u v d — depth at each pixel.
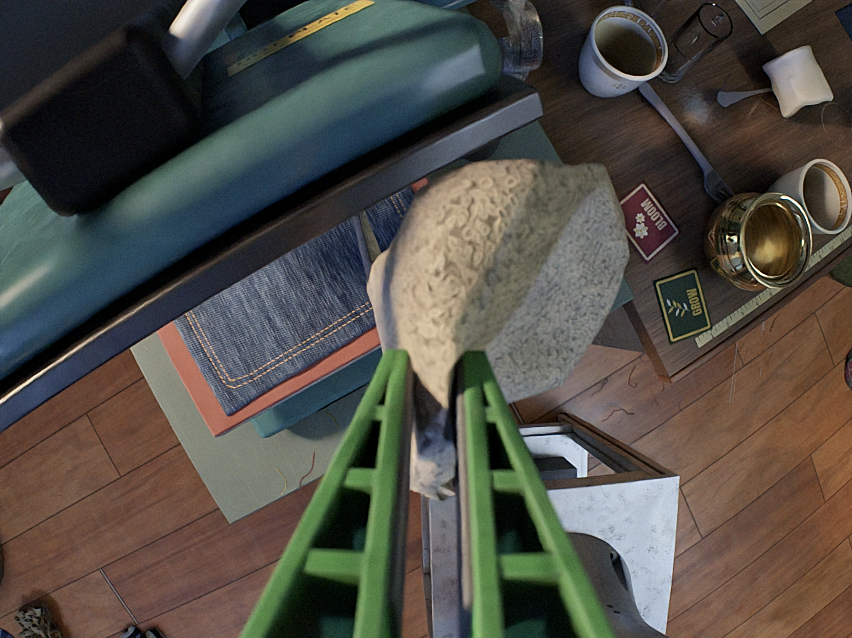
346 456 0.072
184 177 0.151
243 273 0.168
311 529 0.061
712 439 1.380
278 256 0.169
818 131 0.601
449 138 0.167
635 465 0.864
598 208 0.114
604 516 0.776
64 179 0.146
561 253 0.109
